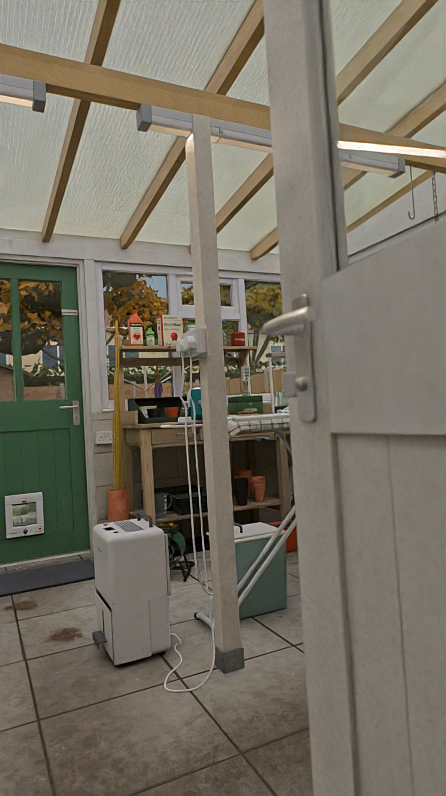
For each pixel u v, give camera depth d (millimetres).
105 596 1951
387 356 549
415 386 511
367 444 600
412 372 514
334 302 638
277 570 2344
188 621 2282
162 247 3901
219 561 1825
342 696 658
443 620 499
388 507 570
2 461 3407
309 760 1329
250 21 1962
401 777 568
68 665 1937
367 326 579
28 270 3541
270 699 1627
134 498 3664
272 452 4168
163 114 1841
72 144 2493
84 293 3640
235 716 1547
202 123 1901
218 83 2226
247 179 3131
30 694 1742
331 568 670
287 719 1511
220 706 1605
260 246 4085
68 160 2616
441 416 480
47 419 3536
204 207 1883
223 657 1803
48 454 3533
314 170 671
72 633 2228
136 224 3381
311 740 739
